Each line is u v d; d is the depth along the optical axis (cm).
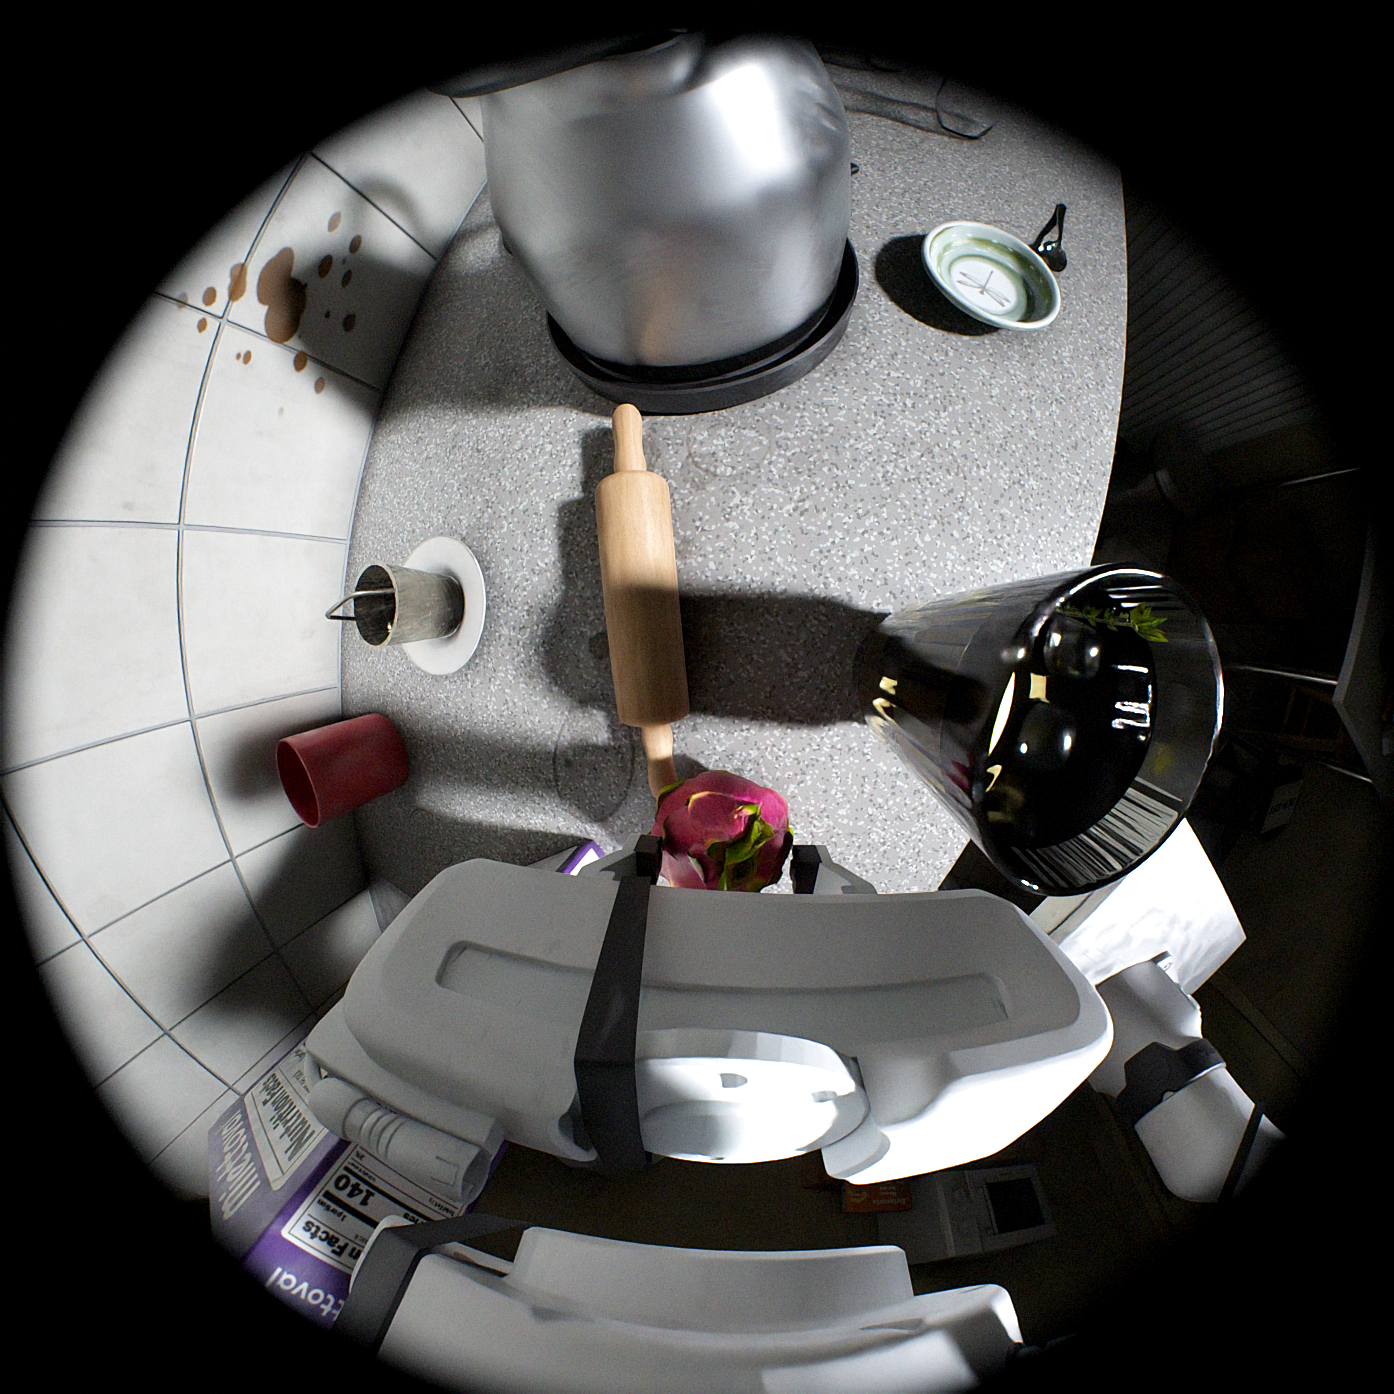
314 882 28.9
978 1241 35.4
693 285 9.1
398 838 32.8
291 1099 7.0
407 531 22.9
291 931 25.6
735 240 7.2
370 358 16.3
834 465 17.3
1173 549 66.4
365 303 12.7
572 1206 56.5
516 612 23.1
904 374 14.7
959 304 10.9
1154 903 20.5
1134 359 31.4
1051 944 7.0
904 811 22.0
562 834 27.4
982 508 16.2
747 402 17.0
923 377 14.5
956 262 10.4
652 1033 5.2
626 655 18.2
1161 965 20.8
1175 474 39.3
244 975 19.1
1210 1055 10.4
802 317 12.1
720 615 20.9
